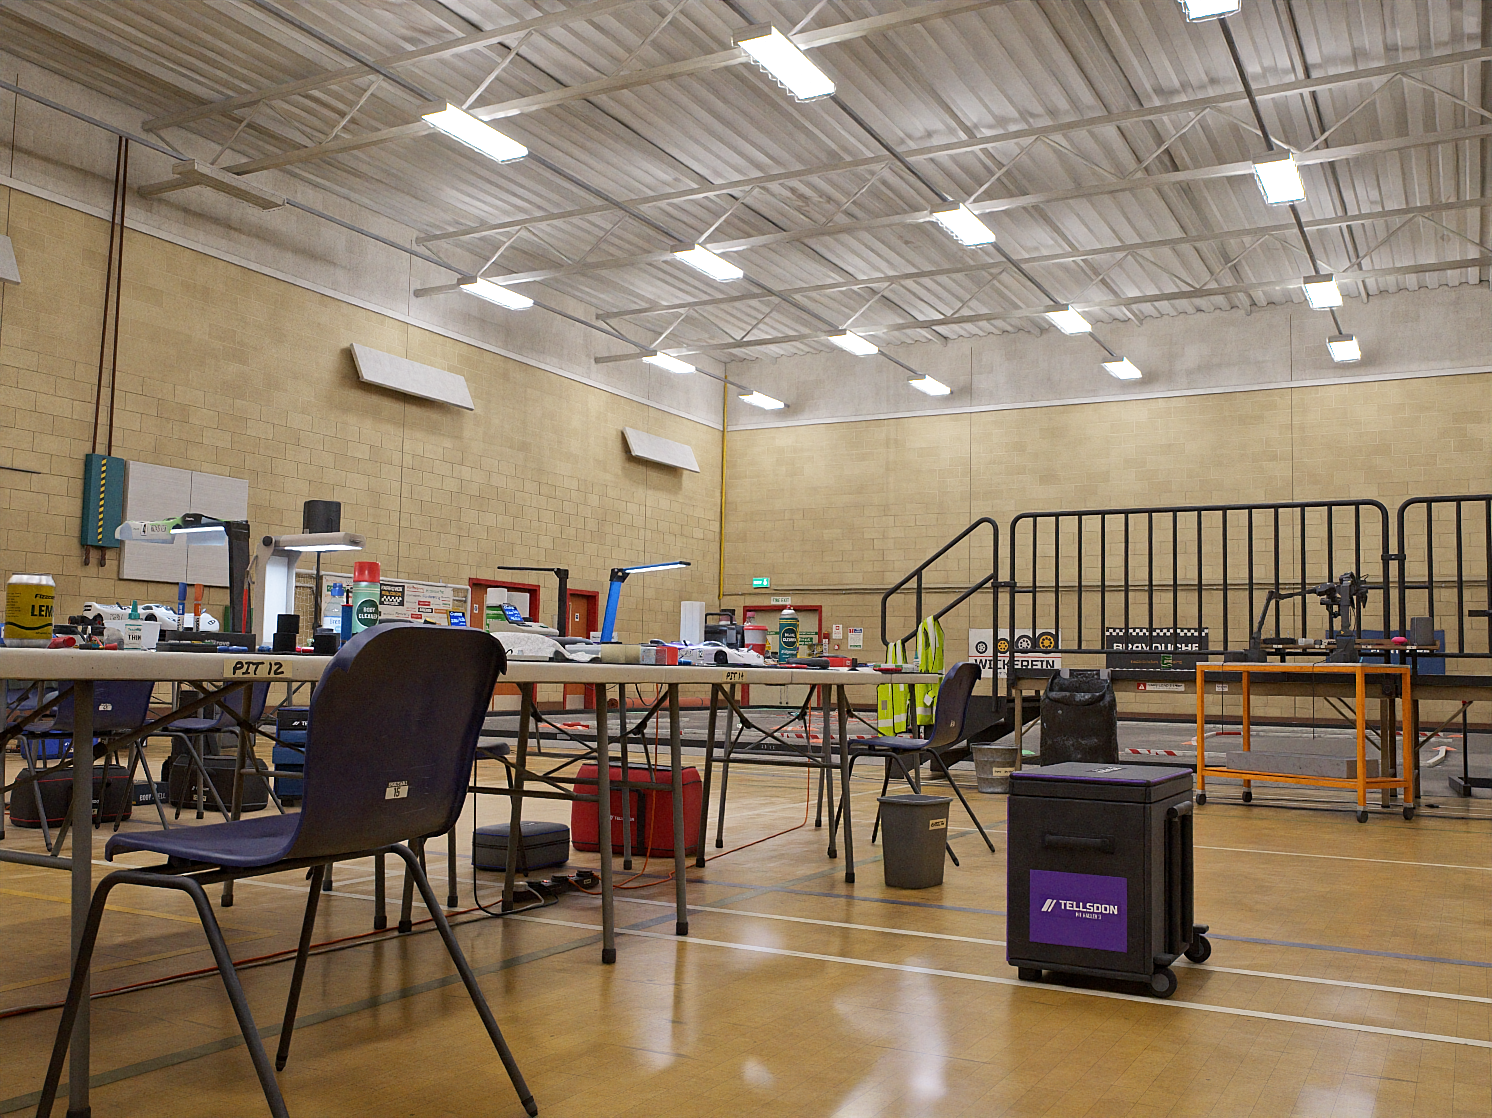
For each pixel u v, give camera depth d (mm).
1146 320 24774
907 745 5342
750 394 26452
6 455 14725
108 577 15797
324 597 18598
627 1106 2241
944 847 4717
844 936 3736
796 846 5663
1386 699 8088
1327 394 23194
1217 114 15820
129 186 16146
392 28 14108
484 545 21822
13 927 3622
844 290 23379
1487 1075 2523
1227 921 4095
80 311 15544
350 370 19281
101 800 5745
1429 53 14294
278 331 18127
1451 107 15520
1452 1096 2389
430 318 20789
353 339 19344
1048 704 8733
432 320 20829
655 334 26541
